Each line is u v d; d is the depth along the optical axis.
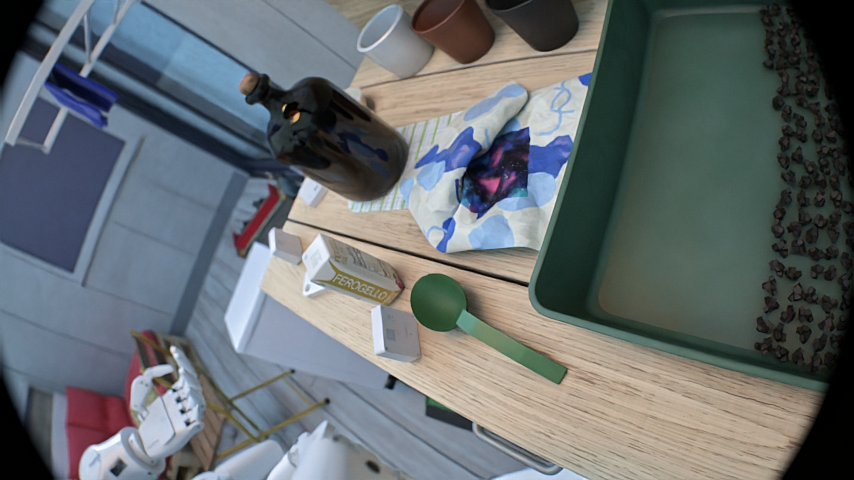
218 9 0.812
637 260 0.281
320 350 1.196
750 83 0.255
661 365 0.246
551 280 0.266
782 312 0.192
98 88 0.483
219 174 3.241
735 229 0.237
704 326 0.231
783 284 0.202
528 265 0.349
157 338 2.820
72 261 2.507
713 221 0.250
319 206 0.621
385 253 0.478
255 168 3.351
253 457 0.136
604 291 0.290
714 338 0.224
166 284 3.045
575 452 0.260
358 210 0.544
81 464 0.394
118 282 2.763
